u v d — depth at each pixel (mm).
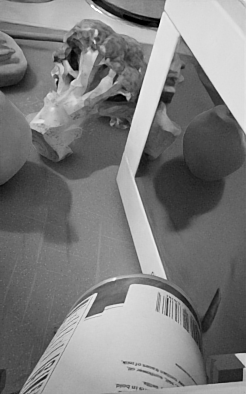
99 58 434
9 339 283
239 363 122
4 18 623
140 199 359
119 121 510
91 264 354
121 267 364
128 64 437
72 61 465
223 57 230
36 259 337
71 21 716
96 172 444
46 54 591
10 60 492
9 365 271
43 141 397
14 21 628
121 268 363
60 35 600
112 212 409
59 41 600
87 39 428
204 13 250
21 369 272
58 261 344
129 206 384
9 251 333
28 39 578
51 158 421
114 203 420
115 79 436
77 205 398
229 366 120
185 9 275
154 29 836
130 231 400
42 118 399
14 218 359
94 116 452
